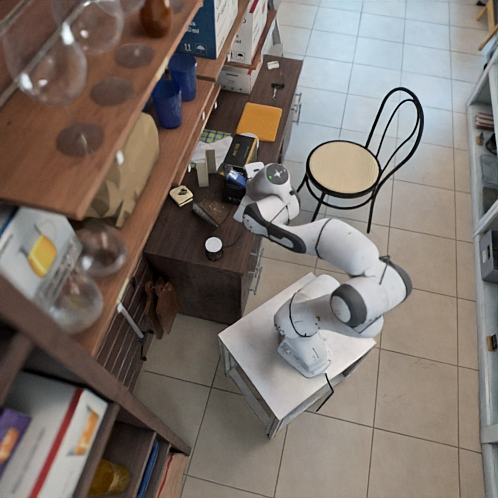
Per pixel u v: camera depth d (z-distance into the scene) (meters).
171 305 1.845
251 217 1.202
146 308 1.709
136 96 0.821
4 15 0.764
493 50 3.295
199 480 1.864
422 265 2.455
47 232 0.812
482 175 2.699
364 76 3.366
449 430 1.981
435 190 2.753
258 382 1.534
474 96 3.047
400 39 3.644
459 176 2.819
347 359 1.582
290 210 1.234
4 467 0.632
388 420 2.004
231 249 1.710
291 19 3.785
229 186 1.729
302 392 1.517
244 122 2.088
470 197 2.726
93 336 0.858
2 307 0.422
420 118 1.879
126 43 0.911
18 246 0.733
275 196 1.237
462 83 3.338
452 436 1.967
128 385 1.891
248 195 1.345
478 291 2.330
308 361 1.507
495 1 3.601
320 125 3.067
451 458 1.917
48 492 0.642
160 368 2.125
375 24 3.761
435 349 2.190
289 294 1.721
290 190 1.226
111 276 0.930
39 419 0.674
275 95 2.212
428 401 2.051
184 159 1.369
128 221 1.008
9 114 0.787
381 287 0.990
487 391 2.015
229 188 1.741
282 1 3.945
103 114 0.792
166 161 1.112
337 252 1.022
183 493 1.836
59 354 0.555
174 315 1.921
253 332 1.634
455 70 3.426
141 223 1.006
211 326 2.244
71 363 0.594
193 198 1.847
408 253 2.497
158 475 1.367
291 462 1.906
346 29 3.712
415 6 3.932
